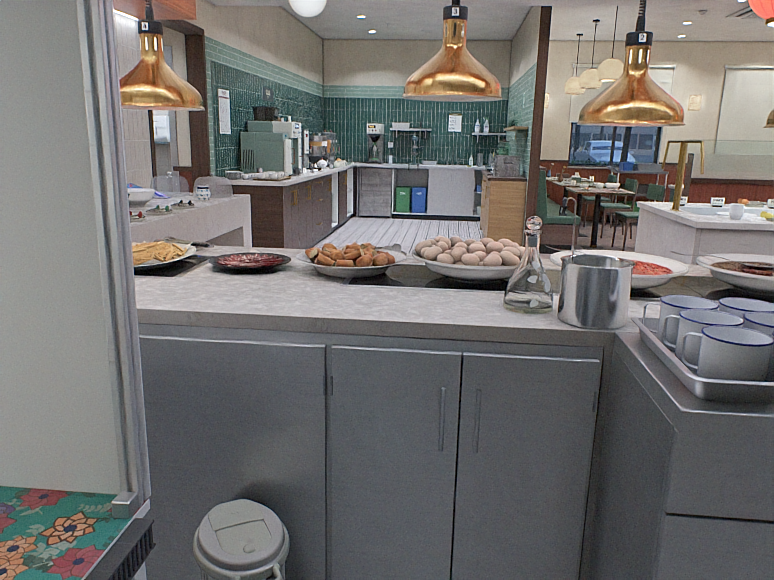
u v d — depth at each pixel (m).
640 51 1.779
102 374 0.926
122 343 0.878
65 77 0.827
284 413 1.570
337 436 1.570
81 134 0.844
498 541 1.592
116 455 0.957
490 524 1.583
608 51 10.195
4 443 0.971
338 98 10.811
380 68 10.629
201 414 1.595
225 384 1.568
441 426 1.482
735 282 1.830
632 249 8.059
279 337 1.546
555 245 7.576
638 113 1.713
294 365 1.536
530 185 7.333
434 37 10.231
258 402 1.570
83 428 0.951
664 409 1.110
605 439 1.495
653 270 1.877
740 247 3.634
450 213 10.483
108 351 0.883
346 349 1.512
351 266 1.905
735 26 8.742
